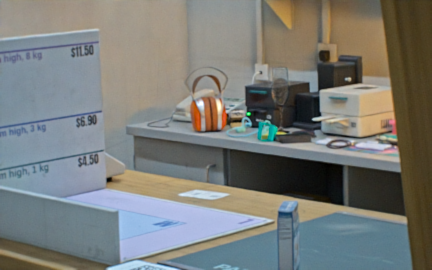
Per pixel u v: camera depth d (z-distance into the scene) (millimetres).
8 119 2374
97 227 2004
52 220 2085
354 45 4432
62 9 4553
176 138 4287
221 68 4907
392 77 1600
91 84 2510
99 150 2541
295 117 4322
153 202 2421
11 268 2073
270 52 4715
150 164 4445
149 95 4898
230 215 2293
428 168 1615
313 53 4569
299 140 3991
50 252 2087
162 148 4389
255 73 4729
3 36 4380
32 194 2116
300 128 4268
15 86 2378
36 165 2431
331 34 4498
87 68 2499
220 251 2050
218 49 4904
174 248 2075
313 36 4558
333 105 4092
